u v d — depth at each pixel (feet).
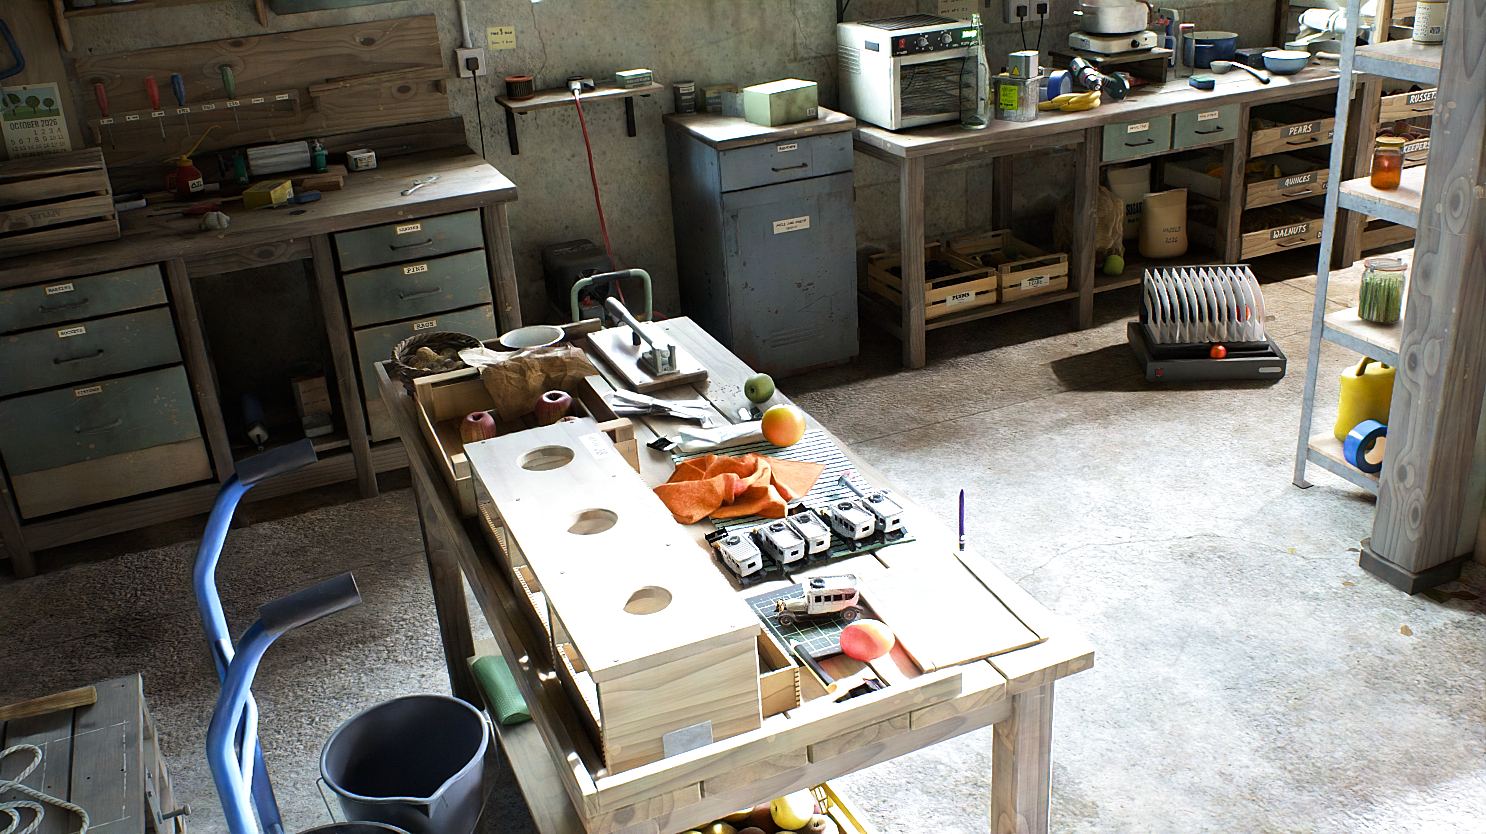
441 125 13.959
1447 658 9.515
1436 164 9.251
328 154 13.604
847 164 14.301
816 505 6.741
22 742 7.240
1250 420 13.346
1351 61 10.417
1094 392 14.221
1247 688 9.360
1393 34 18.046
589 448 6.401
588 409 7.988
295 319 14.155
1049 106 15.063
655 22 14.569
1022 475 12.570
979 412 13.939
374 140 13.739
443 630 9.330
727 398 8.102
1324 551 10.969
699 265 14.957
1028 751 5.666
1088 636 10.079
